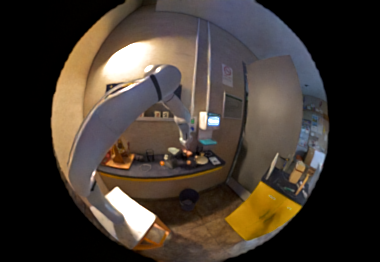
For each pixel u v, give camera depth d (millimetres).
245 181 868
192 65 652
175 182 840
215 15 339
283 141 462
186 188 930
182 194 850
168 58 561
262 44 553
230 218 416
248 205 333
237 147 1124
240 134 1085
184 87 674
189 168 555
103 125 85
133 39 354
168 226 403
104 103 88
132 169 421
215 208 732
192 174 518
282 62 277
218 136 919
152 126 642
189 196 906
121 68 423
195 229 388
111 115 96
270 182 269
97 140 75
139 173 407
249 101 948
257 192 324
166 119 637
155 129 656
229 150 1061
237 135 1064
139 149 629
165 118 633
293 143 323
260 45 616
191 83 688
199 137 790
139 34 353
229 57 780
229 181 1188
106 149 99
